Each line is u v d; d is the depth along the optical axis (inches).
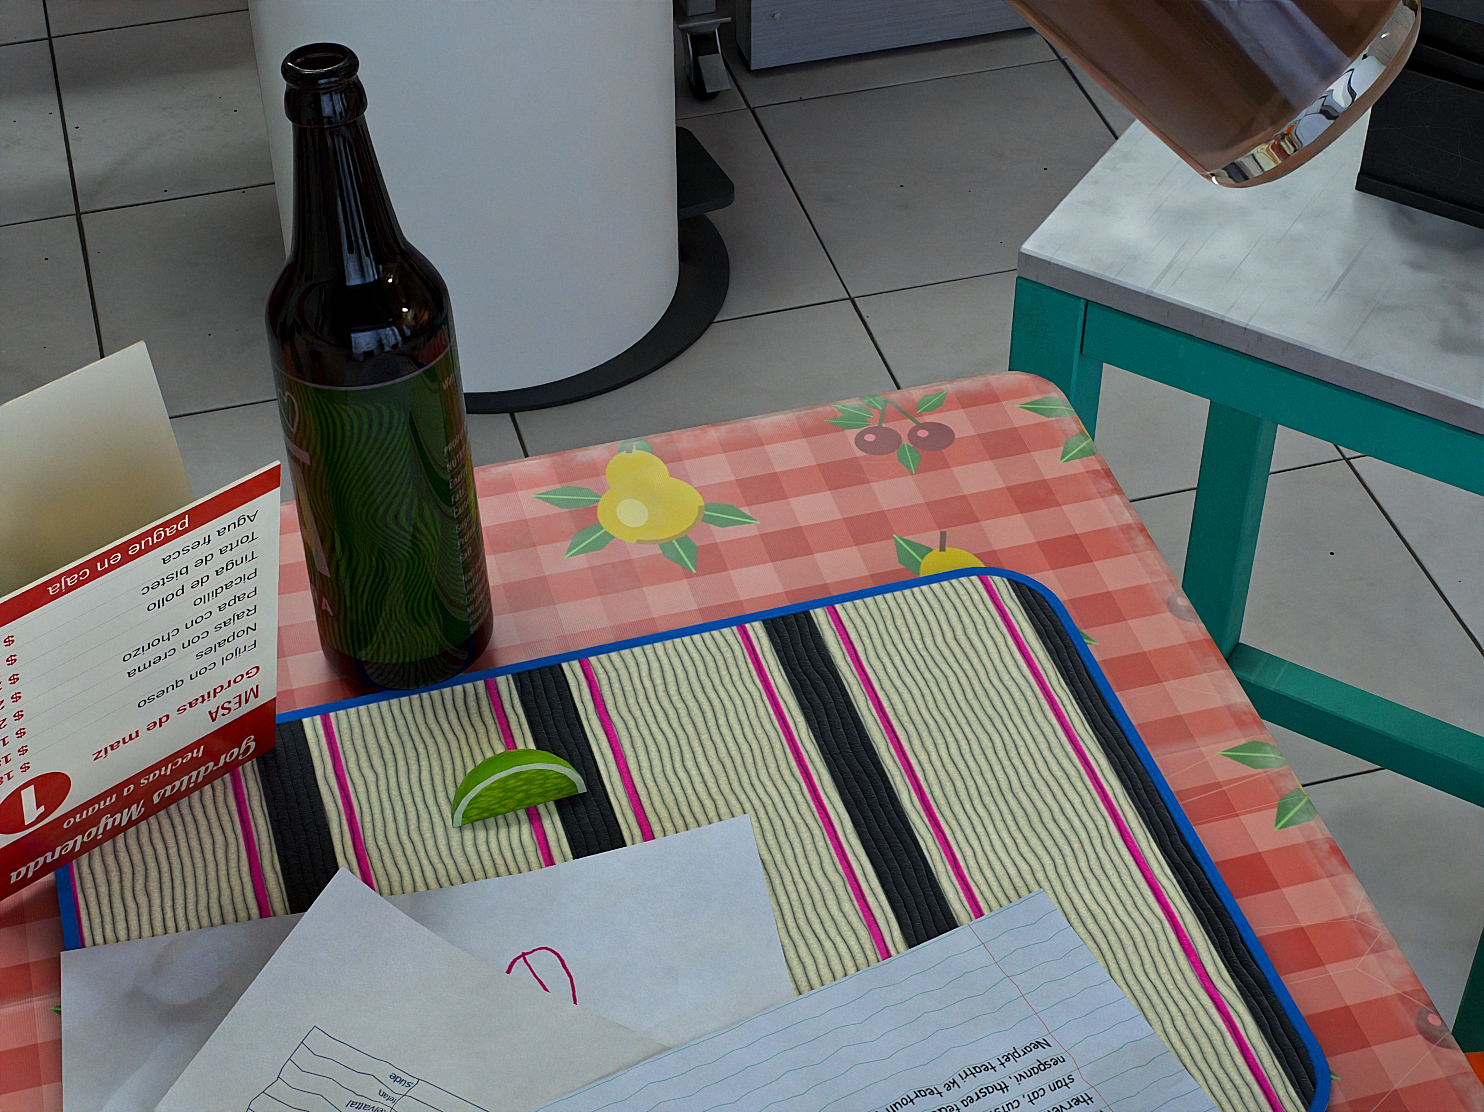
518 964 30.44
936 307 89.49
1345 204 45.55
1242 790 32.75
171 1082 29.20
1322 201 45.62
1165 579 35.69
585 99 78.84
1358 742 63.72
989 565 35.91
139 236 92.73
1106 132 97.71
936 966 30.43
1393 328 42.86
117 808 31.50
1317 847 32.03
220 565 29.12
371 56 76.50
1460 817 71.84
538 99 77.86
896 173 95.68
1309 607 78.19
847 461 37.58
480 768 32.01
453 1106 28.86
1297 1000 30.26
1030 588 35.34
